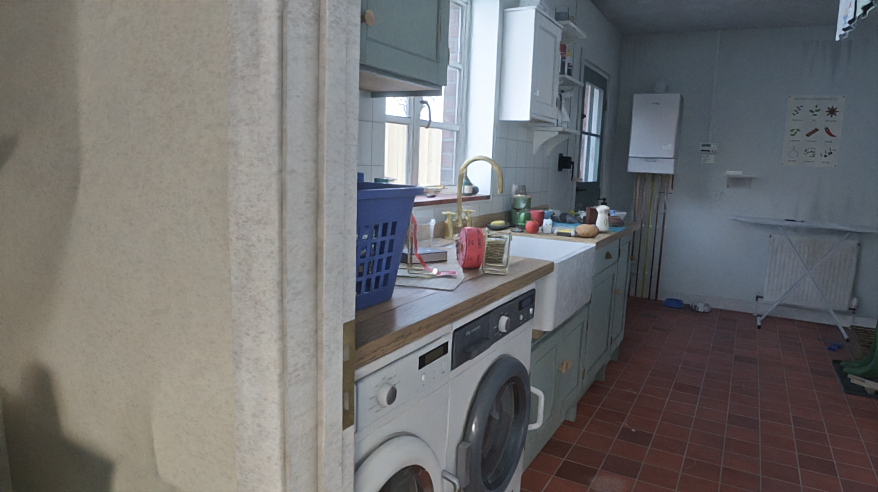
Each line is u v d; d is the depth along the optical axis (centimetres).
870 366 331.1
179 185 67.1
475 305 140.1
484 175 289.2
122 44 69.9
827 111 443.3
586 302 241.4
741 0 388.3
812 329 442.2
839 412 286.5
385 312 121.7
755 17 429.1
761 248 479.7
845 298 446.5
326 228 62.7
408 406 122.1
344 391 70.7
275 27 55.4
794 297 465.3
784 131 460.7
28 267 89.6
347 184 67.0
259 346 60.8
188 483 73.6
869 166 433.4
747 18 433.6
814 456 240.6
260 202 58.3
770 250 470.4
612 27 478.3
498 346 164.9
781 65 456.0
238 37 56.8
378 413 111.1
